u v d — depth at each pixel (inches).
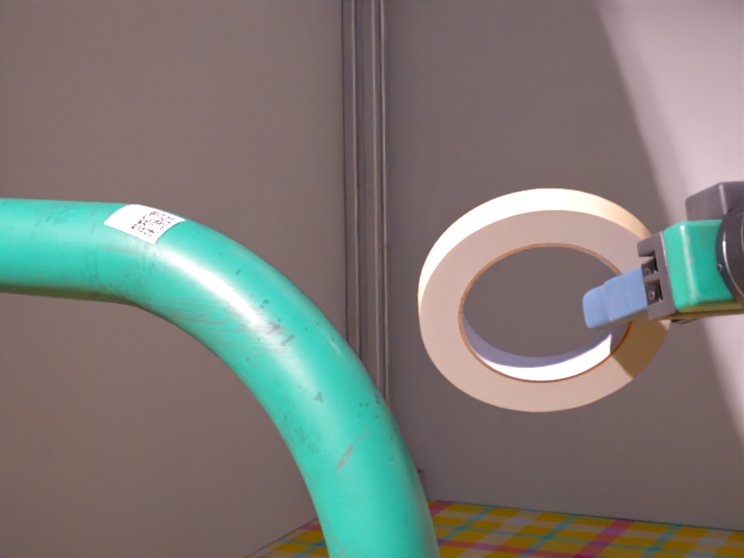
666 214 53.29
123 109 44.28
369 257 56.51
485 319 56.29
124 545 45.16
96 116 43.16
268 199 51.78
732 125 52.09
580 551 51.57
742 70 51.77
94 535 43.84
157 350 46.29
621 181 53.78
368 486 15.37
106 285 16.83
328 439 15.45
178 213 47.00
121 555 45.05
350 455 15.41
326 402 15.51
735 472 53.35
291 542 52.97
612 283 29.44
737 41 51.72
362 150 56.44
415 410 57.77
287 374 15.63
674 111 52.80
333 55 55.48
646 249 27.74
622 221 29.51
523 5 54.45
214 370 49.18
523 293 55.62
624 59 53.27
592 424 55.15
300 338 15.73
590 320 30.27
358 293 56.92
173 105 46.54
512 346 56.00
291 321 15.81
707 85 52.27
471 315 56.49
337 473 15.42
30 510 41.26
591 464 55.33
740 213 26.24
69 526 42.79
